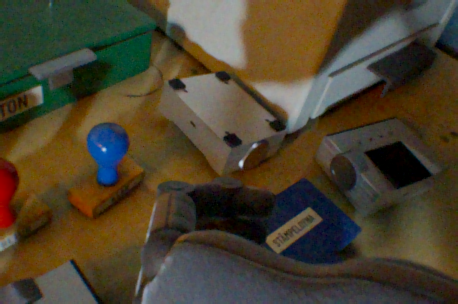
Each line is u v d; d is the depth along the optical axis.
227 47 0.470
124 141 0.313
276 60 0.426
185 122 0.404
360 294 0.102
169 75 0.495
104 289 0.301
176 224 0.148
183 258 0.128
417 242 0.398
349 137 0.426
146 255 0.137
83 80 0.417
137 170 0.361
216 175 0.400
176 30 0.524
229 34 0.460
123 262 0.318
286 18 0.398
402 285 0.101
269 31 0.418
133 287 0.306
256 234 0.202
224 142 0.370
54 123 0.401
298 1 0.382
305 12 0.381
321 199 0.386
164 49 0.531
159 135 0.421
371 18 0.415
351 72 0.461
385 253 0.380
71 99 0.419
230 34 0.459
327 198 0.388
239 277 0.118
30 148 0.374
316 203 0.381
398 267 0.106
